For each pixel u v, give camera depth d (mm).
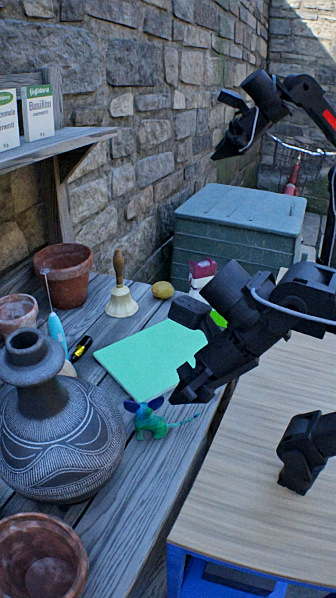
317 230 3617
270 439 639
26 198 879
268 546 461
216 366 475
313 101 687
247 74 2723
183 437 595
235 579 826
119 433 449
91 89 995
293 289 384
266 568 430
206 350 491
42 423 397
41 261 899
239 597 848
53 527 370
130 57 1128
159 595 796
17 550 364
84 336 784
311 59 3213
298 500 527
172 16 1328
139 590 808
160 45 1312
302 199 1859
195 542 472
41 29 726
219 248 1628
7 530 356
